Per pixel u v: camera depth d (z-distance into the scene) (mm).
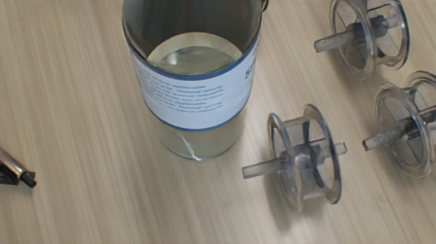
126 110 388
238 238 355
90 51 404
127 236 356
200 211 362
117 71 399
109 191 366
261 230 357
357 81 397
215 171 372
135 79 396
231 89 277
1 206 362
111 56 403
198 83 257
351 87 395
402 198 365
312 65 401
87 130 382
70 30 411
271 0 421
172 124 310
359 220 360
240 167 373
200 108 284
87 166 373
